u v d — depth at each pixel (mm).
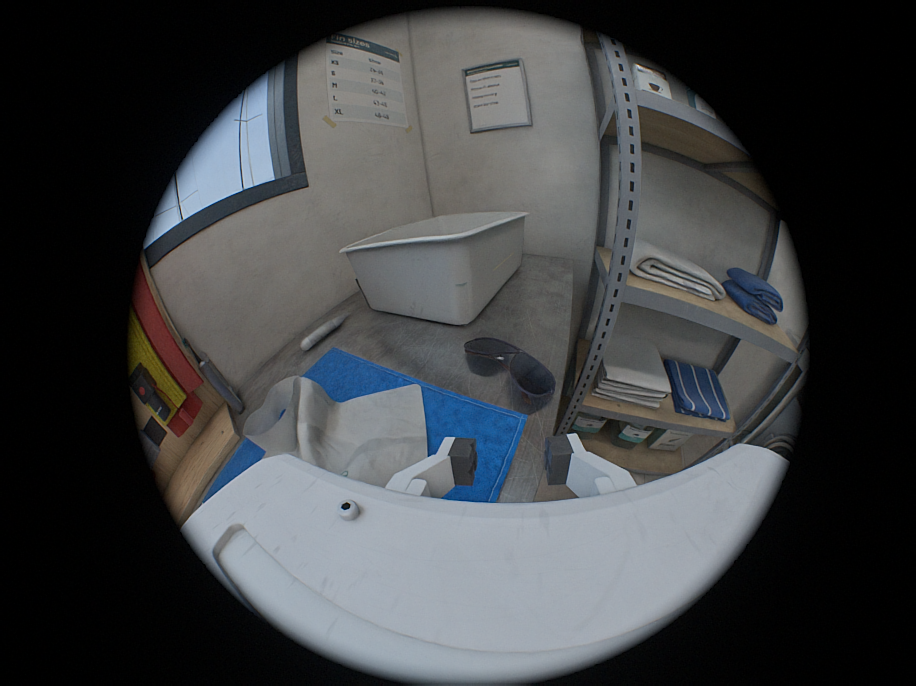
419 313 393
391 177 557
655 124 167
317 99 192
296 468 52
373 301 438
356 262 372
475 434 208
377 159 475
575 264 716
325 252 455
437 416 229
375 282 389
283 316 390
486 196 690
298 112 180
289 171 268
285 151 229
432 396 252
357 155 408
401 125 476
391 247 308
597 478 53
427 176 709
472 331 355
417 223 548
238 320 280
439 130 548
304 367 328
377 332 387
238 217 209
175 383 107
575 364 777
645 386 521
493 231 339
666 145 239
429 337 355
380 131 425
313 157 300
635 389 554
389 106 387
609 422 959
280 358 363
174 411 97
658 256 335
